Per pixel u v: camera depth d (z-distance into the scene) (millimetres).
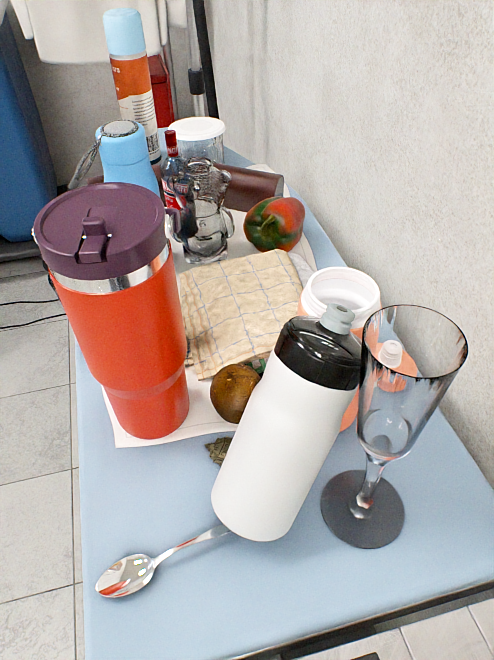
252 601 401
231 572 417
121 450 500
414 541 431
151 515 453
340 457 489
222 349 557
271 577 413
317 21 807
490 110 473
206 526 444
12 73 1664
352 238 837
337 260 706
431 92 555
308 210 798
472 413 597
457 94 514
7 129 1696
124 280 343
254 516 394
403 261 687
